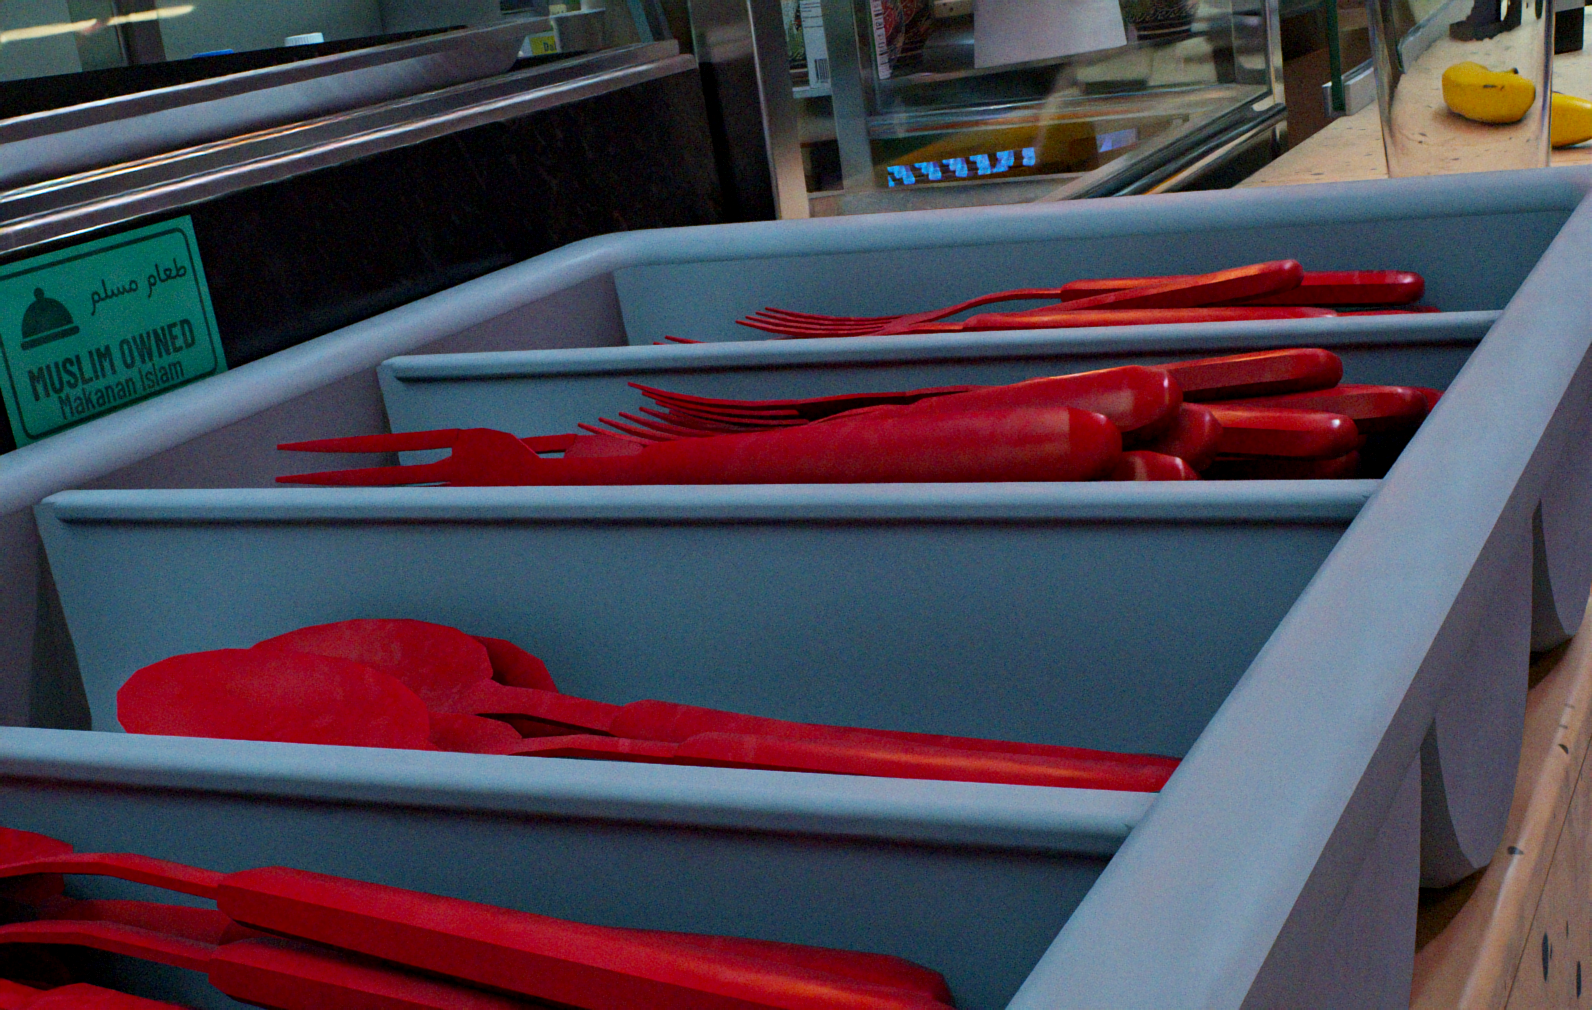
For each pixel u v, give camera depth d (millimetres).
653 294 672
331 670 378
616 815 266
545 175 700
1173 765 343
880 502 378
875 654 388
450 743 379
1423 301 571
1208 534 355
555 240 703
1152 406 386
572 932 244
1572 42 1706
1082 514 362
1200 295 550
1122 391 389
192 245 555
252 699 377
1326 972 291
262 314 578
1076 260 610
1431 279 569
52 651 469
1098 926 197
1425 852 376
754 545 393
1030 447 381
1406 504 306
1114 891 204
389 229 628
